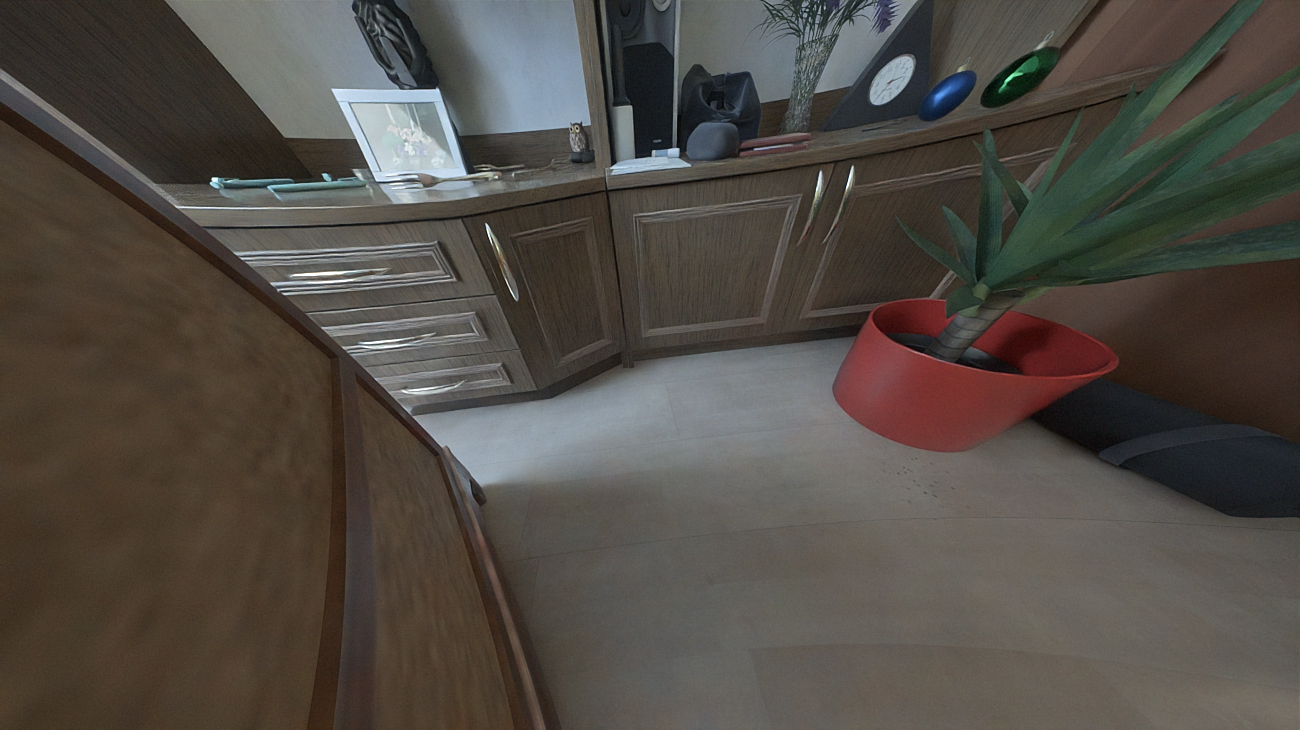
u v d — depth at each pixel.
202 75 0.730
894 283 0.706
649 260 0.616
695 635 0.397
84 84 0.604
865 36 0.798
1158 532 0.481
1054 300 0.635
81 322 0.144
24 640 0.089
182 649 0.105
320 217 0.411
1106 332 0.592
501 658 0.275
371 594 0.164
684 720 0.350
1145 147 0.370
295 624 0.133
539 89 0.792
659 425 0.669
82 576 0.099
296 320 0.292
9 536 0.096
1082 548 0.462
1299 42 0.490
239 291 0.257
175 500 0.124
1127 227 0.335
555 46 0.748
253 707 0.112
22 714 0.085
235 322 0.223
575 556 0.477
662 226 0.572
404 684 0.166
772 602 0.416
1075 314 0.617
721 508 0.515
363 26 0.658
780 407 0.681
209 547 0.123
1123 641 0.400
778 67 0.809
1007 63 0.654
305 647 0.132
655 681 0.371
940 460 0.560
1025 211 0.407
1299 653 0.408
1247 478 0.463
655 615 0.414
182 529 0.121
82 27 0.624
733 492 0.535
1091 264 0.438
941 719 0.351
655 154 0.695
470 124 0.827
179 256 0.228
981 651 0.385
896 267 0.678
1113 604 0.422
